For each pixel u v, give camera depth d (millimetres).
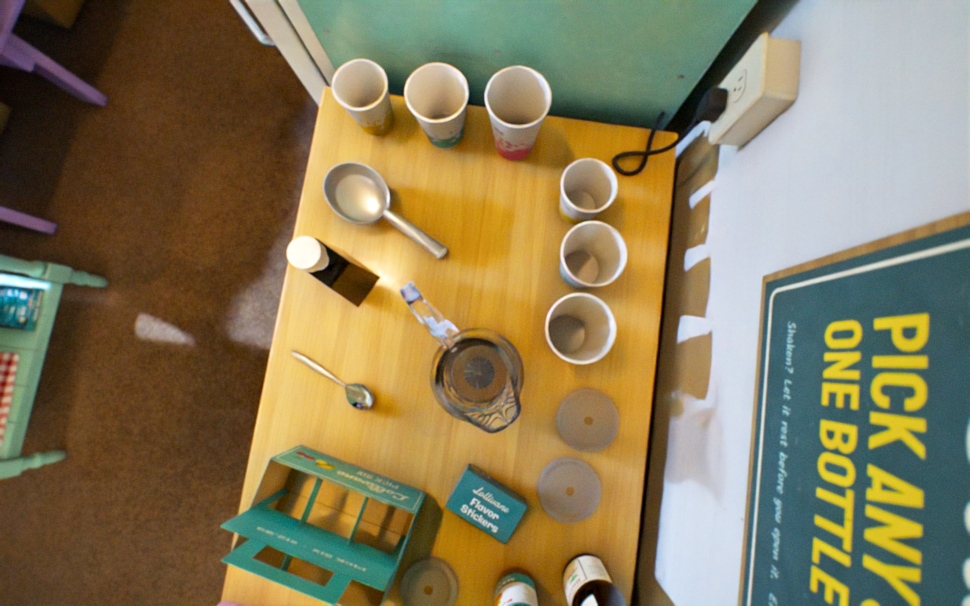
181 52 1739
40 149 1696
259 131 1699
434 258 720
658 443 732
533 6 559
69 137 1701
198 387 1589
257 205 1666
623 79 672
